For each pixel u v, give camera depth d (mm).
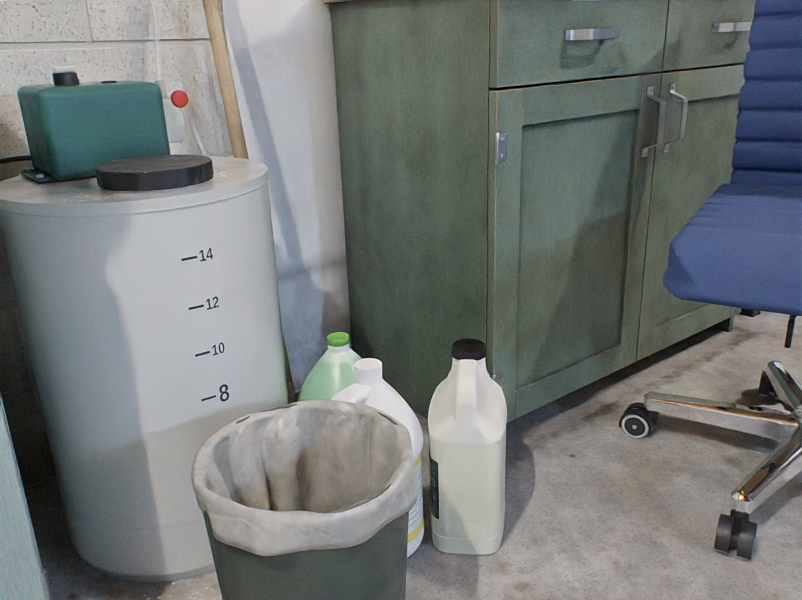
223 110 1363
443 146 1262
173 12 1263
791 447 1174
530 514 1195
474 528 1085
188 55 1297
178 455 1003
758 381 1616
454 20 1170
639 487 1257
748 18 1529
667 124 1445
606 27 1258
